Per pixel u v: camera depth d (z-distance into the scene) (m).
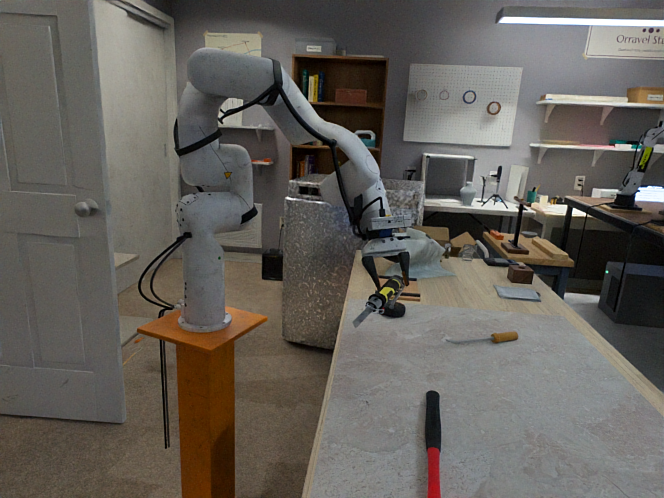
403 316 1.313
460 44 3.758
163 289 3.596
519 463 0.747
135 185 3.559
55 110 1.654
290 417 2.099
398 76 3.867
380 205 0.982
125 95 3.333
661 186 3.614
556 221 3.446
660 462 0.769
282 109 0.971
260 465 1.795
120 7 3.198
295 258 2.612
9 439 1.873
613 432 0.840
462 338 1.192
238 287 3.725
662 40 3.611
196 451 1.181
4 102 1.664
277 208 4.264
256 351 2.691
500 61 3.761
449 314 1.346
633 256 4.054
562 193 3.977
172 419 2.043
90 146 1.678
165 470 1.746
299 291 2.652
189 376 1.132
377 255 1.023
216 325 1.097
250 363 2.553
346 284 2.556
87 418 1.986
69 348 1.905
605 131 3.818
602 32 3.636
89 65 1.604
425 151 4.001
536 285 1.658
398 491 0.675
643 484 0.717
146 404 2.141
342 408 0.866
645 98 3.535
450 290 1.556
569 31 3.657
